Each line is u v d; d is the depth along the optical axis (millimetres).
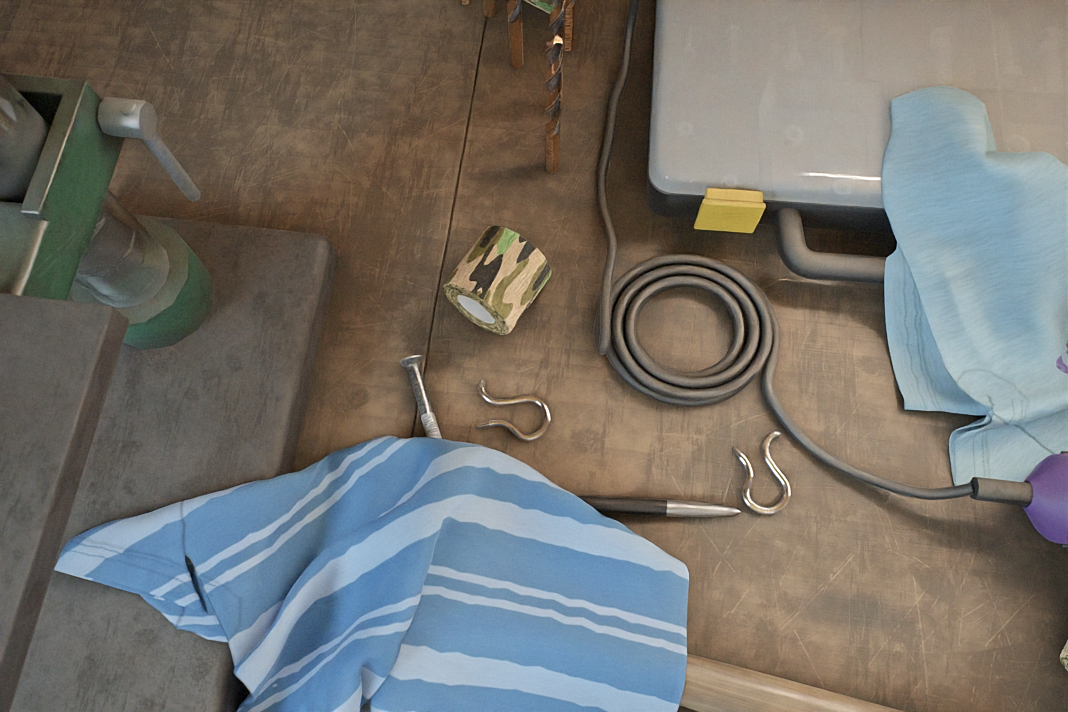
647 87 628
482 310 555
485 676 473
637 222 590
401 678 461
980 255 529
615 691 469
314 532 515
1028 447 531
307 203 598
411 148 613
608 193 598
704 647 496
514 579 492
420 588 461
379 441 525
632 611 487
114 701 457
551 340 562
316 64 638
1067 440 528
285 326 529
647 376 539
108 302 486
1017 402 518
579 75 632
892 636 497
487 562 492
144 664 463
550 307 570
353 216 594
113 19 654
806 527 519
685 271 563
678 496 526
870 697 486
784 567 511
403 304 571
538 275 536
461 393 550
